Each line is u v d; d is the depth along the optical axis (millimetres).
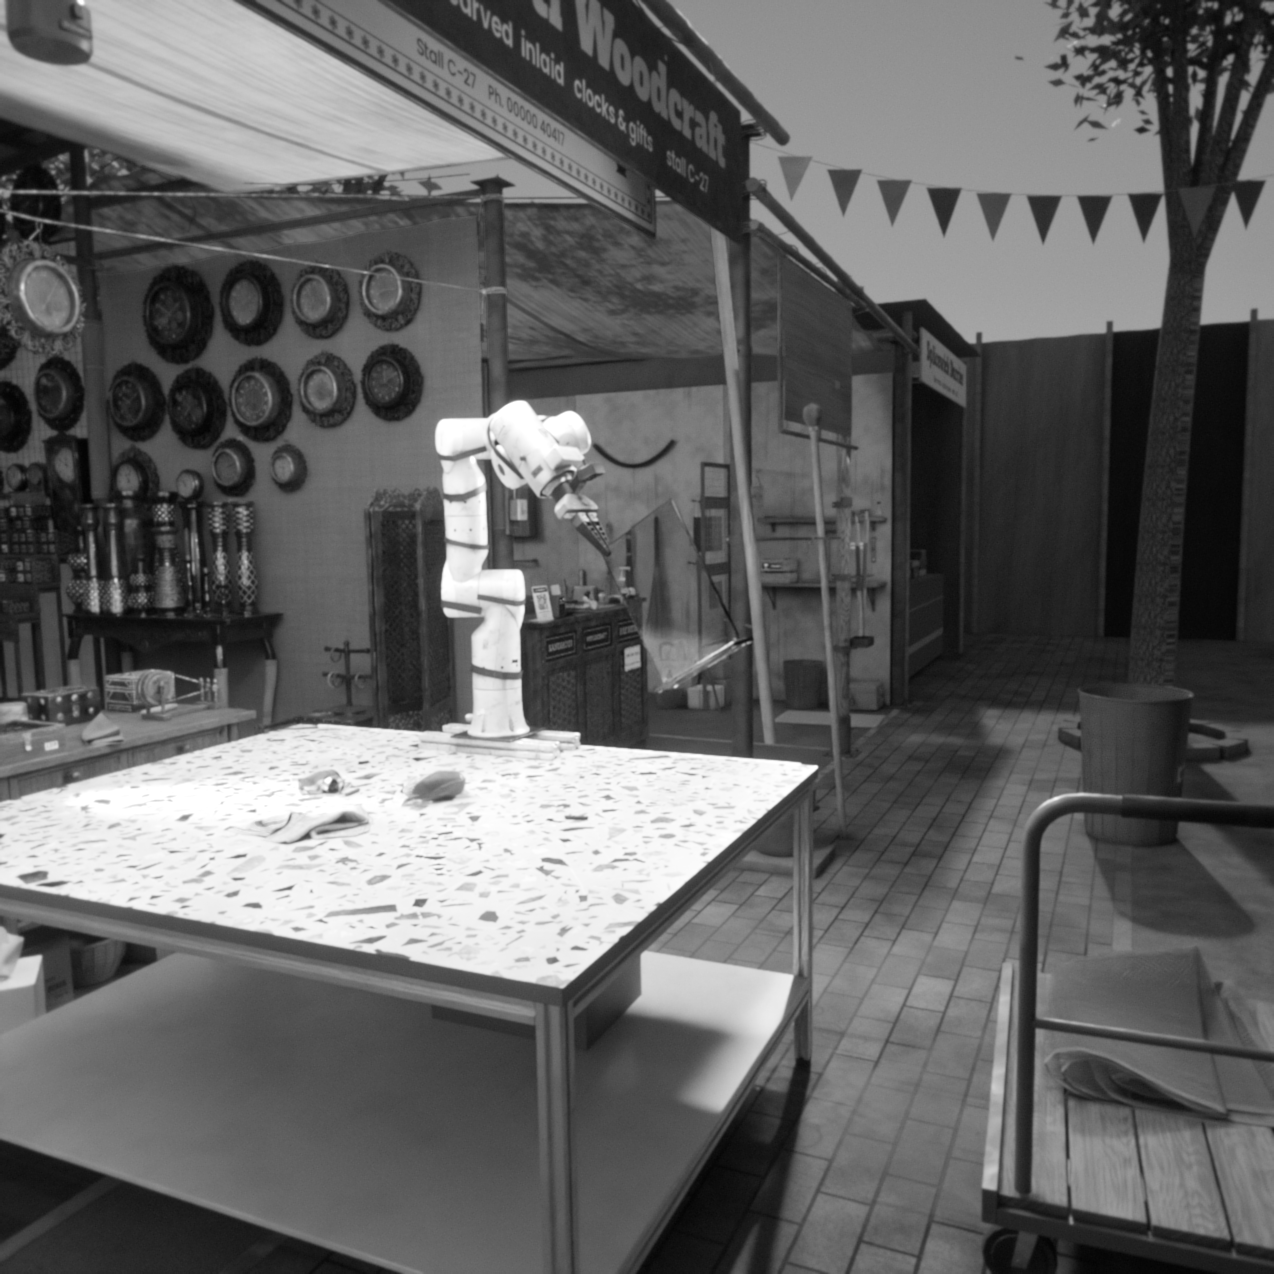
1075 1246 1938
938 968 3134
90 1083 2122
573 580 8373
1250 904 3600
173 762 2699
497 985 1401
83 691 3219
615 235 4817
